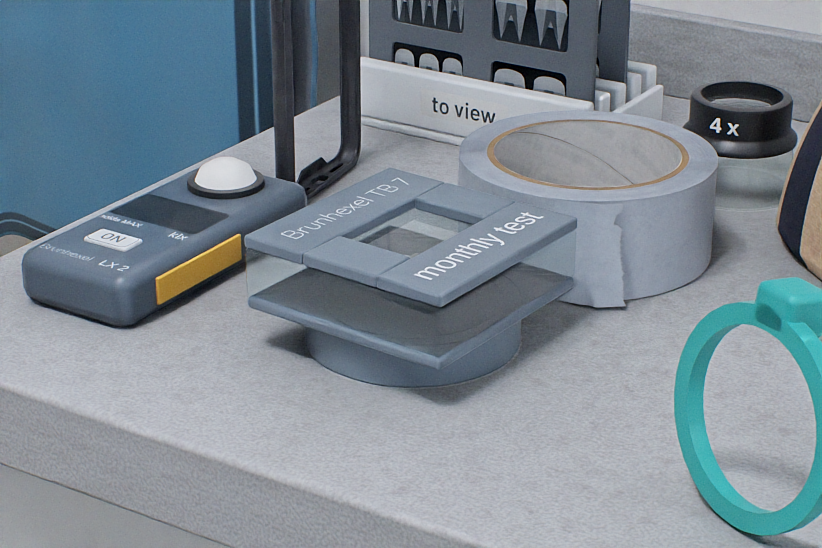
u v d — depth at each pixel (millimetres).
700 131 883
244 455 672
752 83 904
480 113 942
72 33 1116
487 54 942
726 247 841
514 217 745
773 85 901
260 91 1067
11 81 1163
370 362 717
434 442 680
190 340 755
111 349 748
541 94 925
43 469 726
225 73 1071
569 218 745
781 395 714
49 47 1129
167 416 698
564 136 859
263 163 935
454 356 696
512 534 625
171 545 735
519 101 927
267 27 1050
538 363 738
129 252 774
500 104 933
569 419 696
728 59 1001
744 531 627
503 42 935
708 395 714
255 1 1046
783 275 814
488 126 850
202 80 1082
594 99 921
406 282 689
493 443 680
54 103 1144
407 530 635
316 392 715
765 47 987
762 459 670
